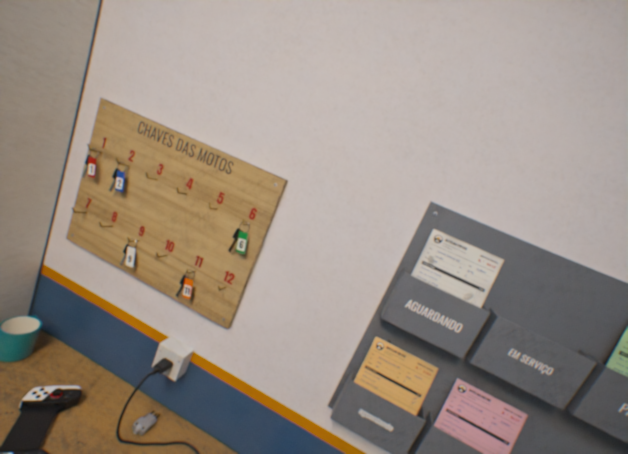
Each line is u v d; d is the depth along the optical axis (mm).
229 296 763
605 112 553
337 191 684
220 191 735
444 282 634
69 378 840
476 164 611
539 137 580
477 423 655
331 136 673
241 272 747
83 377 857
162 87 757
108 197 816
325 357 738
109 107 782
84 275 888
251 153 722
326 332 730
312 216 704
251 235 729
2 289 847
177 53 737
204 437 833
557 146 575
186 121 752
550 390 585
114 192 809
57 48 723
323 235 703
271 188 703
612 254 575
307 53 664
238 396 810
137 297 852
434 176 632
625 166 555
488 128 599
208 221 752
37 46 690
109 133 791
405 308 632
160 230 789
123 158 790
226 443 838
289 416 780
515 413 645
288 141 697
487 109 595
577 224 582
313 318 733
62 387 777
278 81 686
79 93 806
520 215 603
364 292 696
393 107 635
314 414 763
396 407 661
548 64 564
